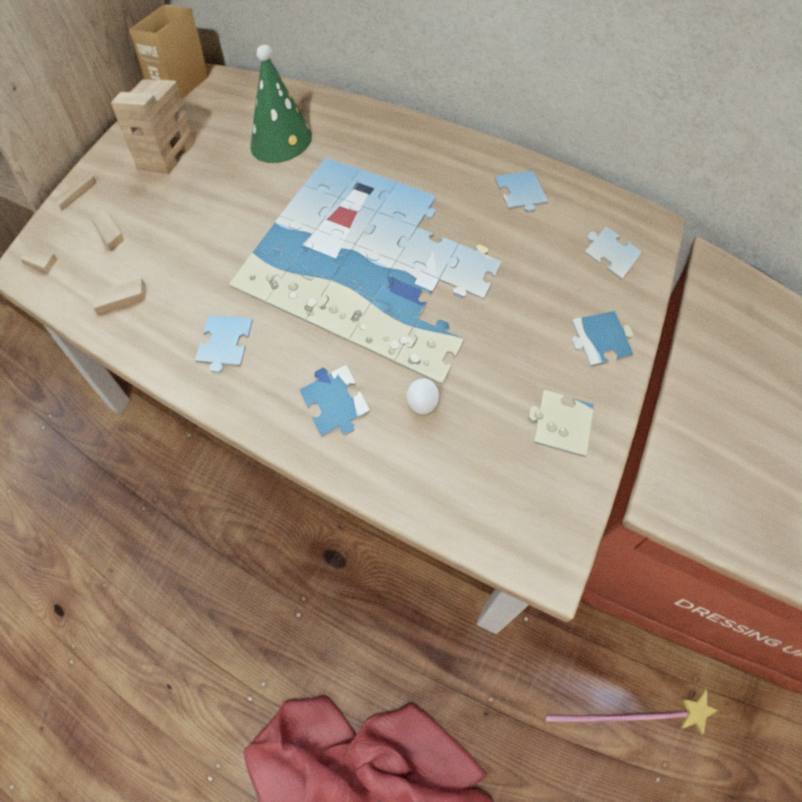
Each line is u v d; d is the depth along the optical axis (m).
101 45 0.778
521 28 0.682
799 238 0.689
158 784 0.825
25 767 0.810
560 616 0.540
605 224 0.745
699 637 0.824
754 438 0.607
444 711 0.902
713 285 0.703
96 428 1.132
